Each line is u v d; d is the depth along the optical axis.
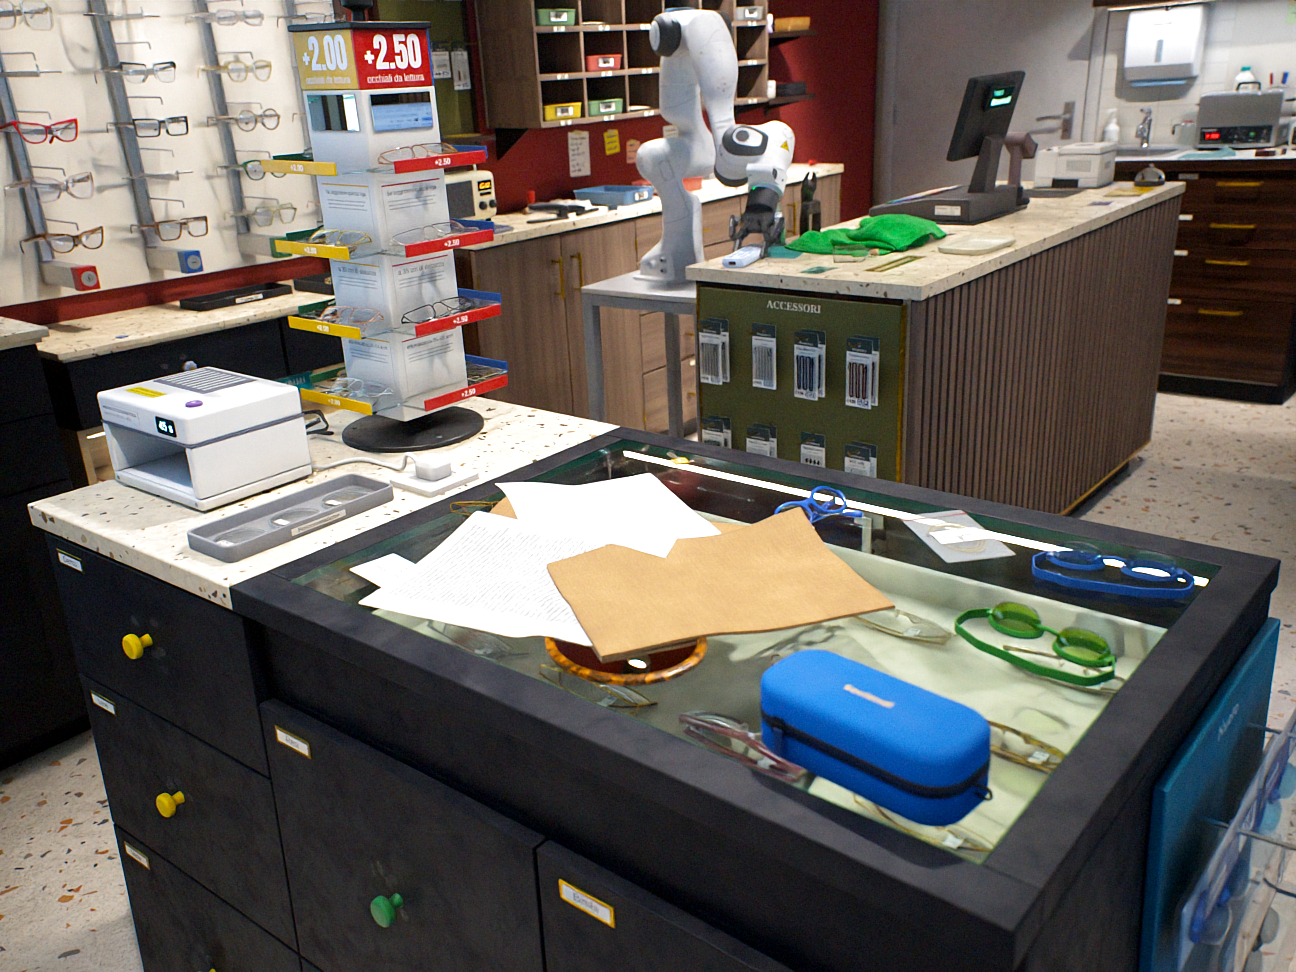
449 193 3.471
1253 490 3.649
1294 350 4.389
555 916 1.023
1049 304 2.932
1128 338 3.468
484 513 1.327
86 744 2.593
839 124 5.389
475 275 3.351
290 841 1.318
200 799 1.442
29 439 2.363
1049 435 3.117
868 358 2.408
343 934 1.299
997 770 1.055
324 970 1.355
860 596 1.124
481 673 1.024
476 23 3.613
